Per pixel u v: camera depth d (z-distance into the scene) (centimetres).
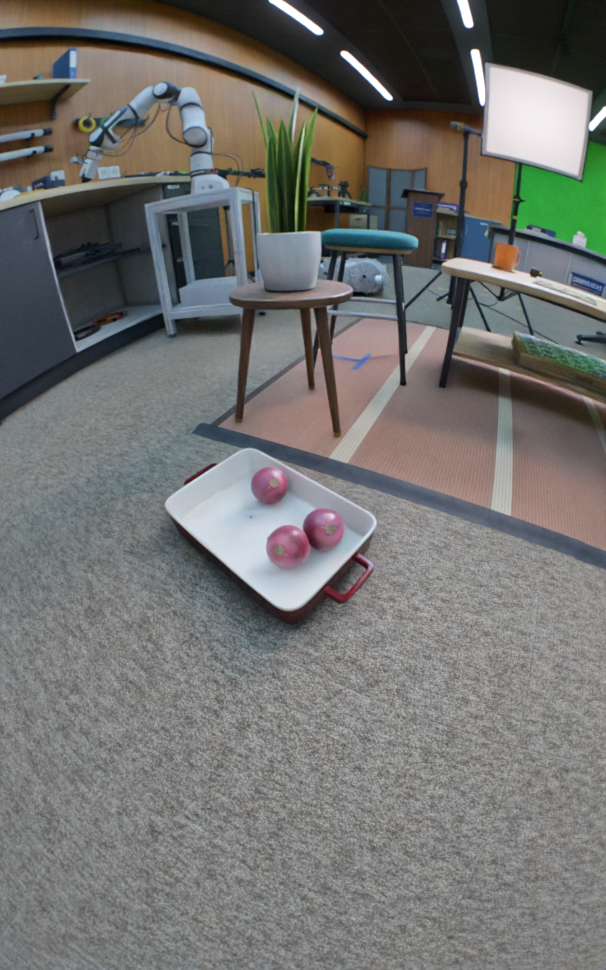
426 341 147.2
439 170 365.9
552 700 39.9
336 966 15.2
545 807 28.2
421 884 23.8
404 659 48.0
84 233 143.2
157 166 159.3
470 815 30.0
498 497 71.9
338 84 240.5
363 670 47.1
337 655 49.1
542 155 96.5
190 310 152.4
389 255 506.4
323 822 31.5
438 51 130.9
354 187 409.9
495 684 43.5
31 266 93.3
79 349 134.5
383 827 30.5
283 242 59.7
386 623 52.6
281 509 70.4
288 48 150.4
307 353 97.2
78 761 34.5
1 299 88.4
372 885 24.5
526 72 58.0
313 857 27.9
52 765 33.1
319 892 24.2
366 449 85.0
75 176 117.4
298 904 22.9
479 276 77.3
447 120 296.2
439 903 21.2
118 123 113.2
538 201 326.9
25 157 84.1
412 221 350.0
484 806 30.6
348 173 377.9
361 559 55.9
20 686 41.3
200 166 109.0
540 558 59.8
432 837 28.6
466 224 380.7
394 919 20.3
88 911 17.1
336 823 31.3
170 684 45.2
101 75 78.1
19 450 93.3
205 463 83.2
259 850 28.6
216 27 96.5
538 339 107.9
